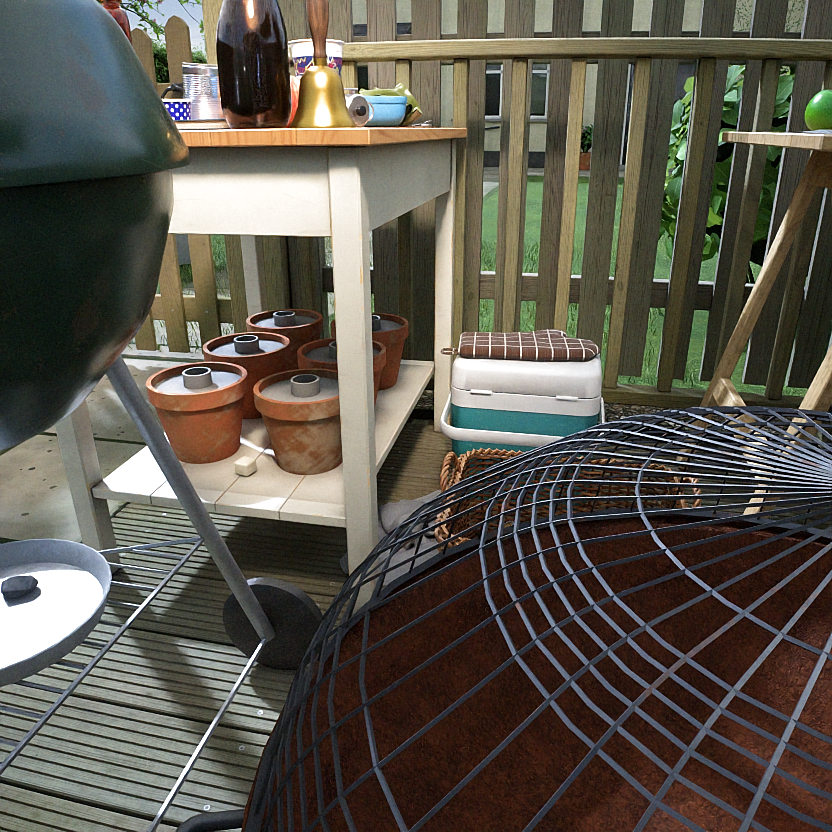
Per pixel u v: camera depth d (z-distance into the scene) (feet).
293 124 2.698
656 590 2.069
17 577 2.274
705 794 0.624
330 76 2.639
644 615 2.048
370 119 3.198
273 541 4.181
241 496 3.529
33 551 2.439
